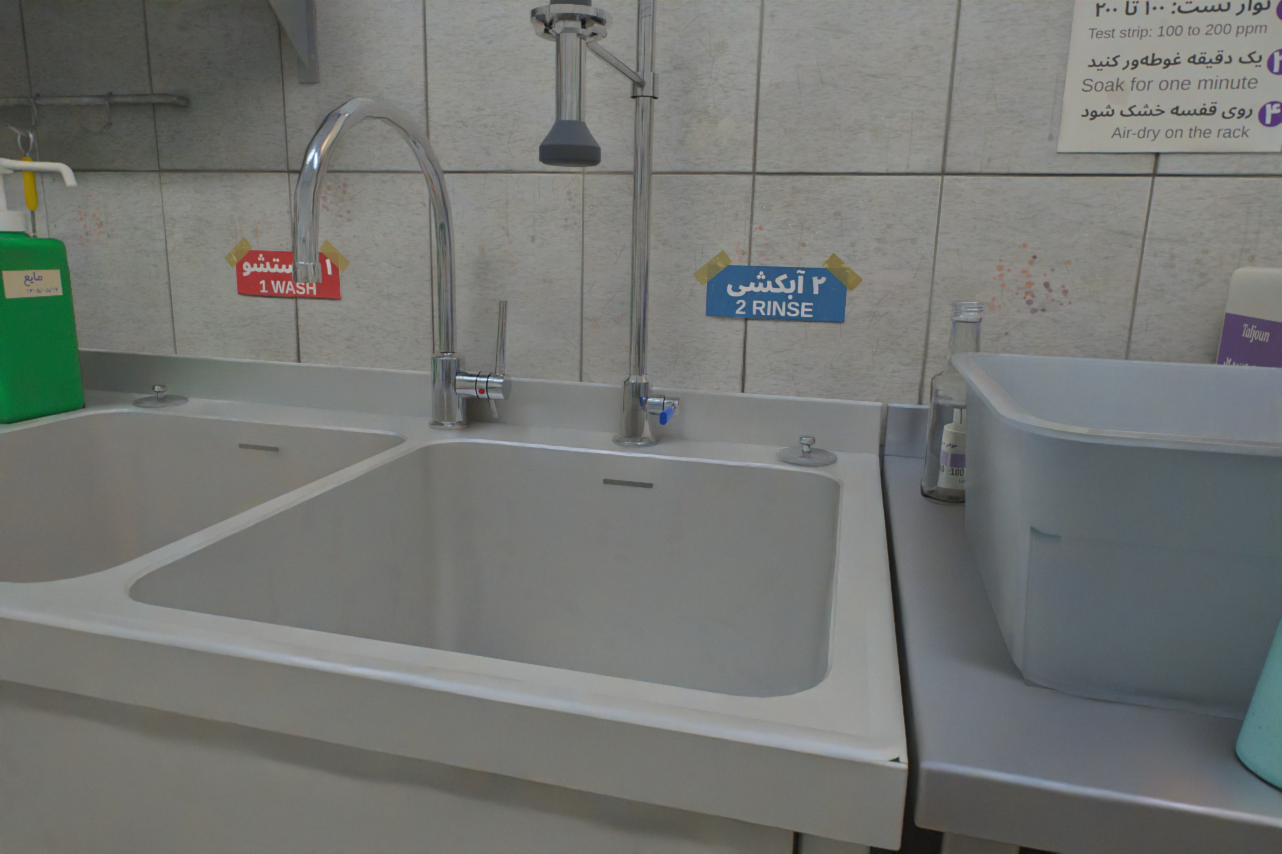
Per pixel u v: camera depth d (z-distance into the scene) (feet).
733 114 3.081
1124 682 1.434
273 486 3.528
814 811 1.330
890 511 2.504
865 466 2.991
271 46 3.490
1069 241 2.886
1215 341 2.834
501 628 3.360
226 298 3.788
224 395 3.854
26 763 1.797
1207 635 1.377
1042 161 2.858
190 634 1.619
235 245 3.721
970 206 2.943
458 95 3.329
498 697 1.441
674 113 3.133
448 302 3.327
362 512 2.790
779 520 3.006
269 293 3.719
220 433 3.554
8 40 3.809
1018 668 1.549
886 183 2.997
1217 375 2.132
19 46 3.801
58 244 3.490
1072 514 1.384
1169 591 1.373
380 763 1.556
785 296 3.157
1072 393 2.221
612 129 3.203
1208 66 2.681
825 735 1.337
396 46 3.353
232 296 3.778
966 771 1.264
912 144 2.949
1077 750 1.319
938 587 1.940
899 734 1.348
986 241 2.952
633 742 1.388
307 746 1.592
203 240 3.758
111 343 4.000
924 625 1.743
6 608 1.712
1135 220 2.824
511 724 1.442
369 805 1.582
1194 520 1.333
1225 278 2.791
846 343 3.141
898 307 3.069
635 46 3.121
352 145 3.486
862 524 2.373
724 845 1.406
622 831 1.451
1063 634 1.444
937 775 1.274
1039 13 2.775
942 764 1.276
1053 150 2.843
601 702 1.416
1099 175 2.830
